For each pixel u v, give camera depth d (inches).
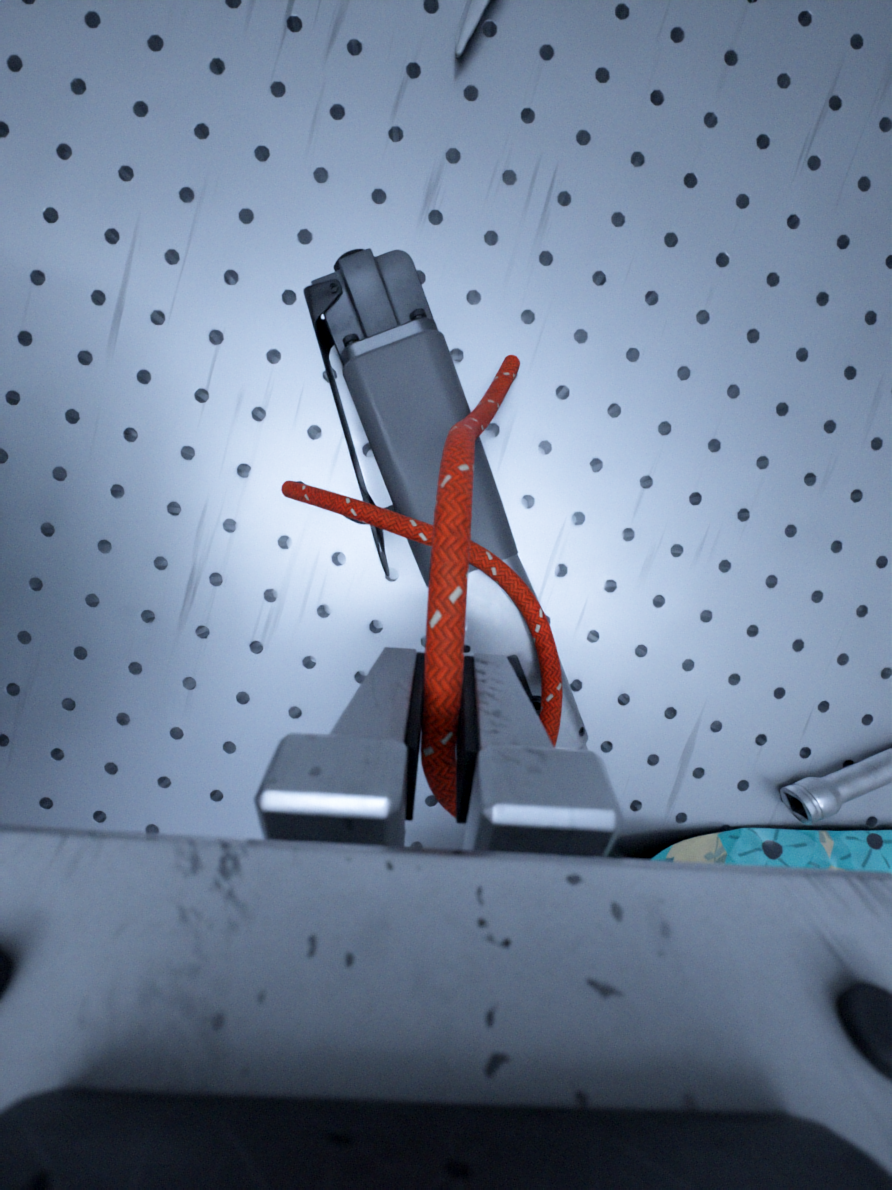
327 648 7.99
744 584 8.22
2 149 6.86
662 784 8.60
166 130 6.94
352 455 6.61
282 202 7.14
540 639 6.29
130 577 7.69
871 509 8.18
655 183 7.37
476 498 6.27
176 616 7.80
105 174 6.97
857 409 7.95
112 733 7.98
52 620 7.71
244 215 7.24
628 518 7.98
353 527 7.77
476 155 7.19
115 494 7.63
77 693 7.87
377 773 2.17
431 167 7.18
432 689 3.21
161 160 6.98
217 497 7.61
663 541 8.06
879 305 7.76
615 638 8.23
